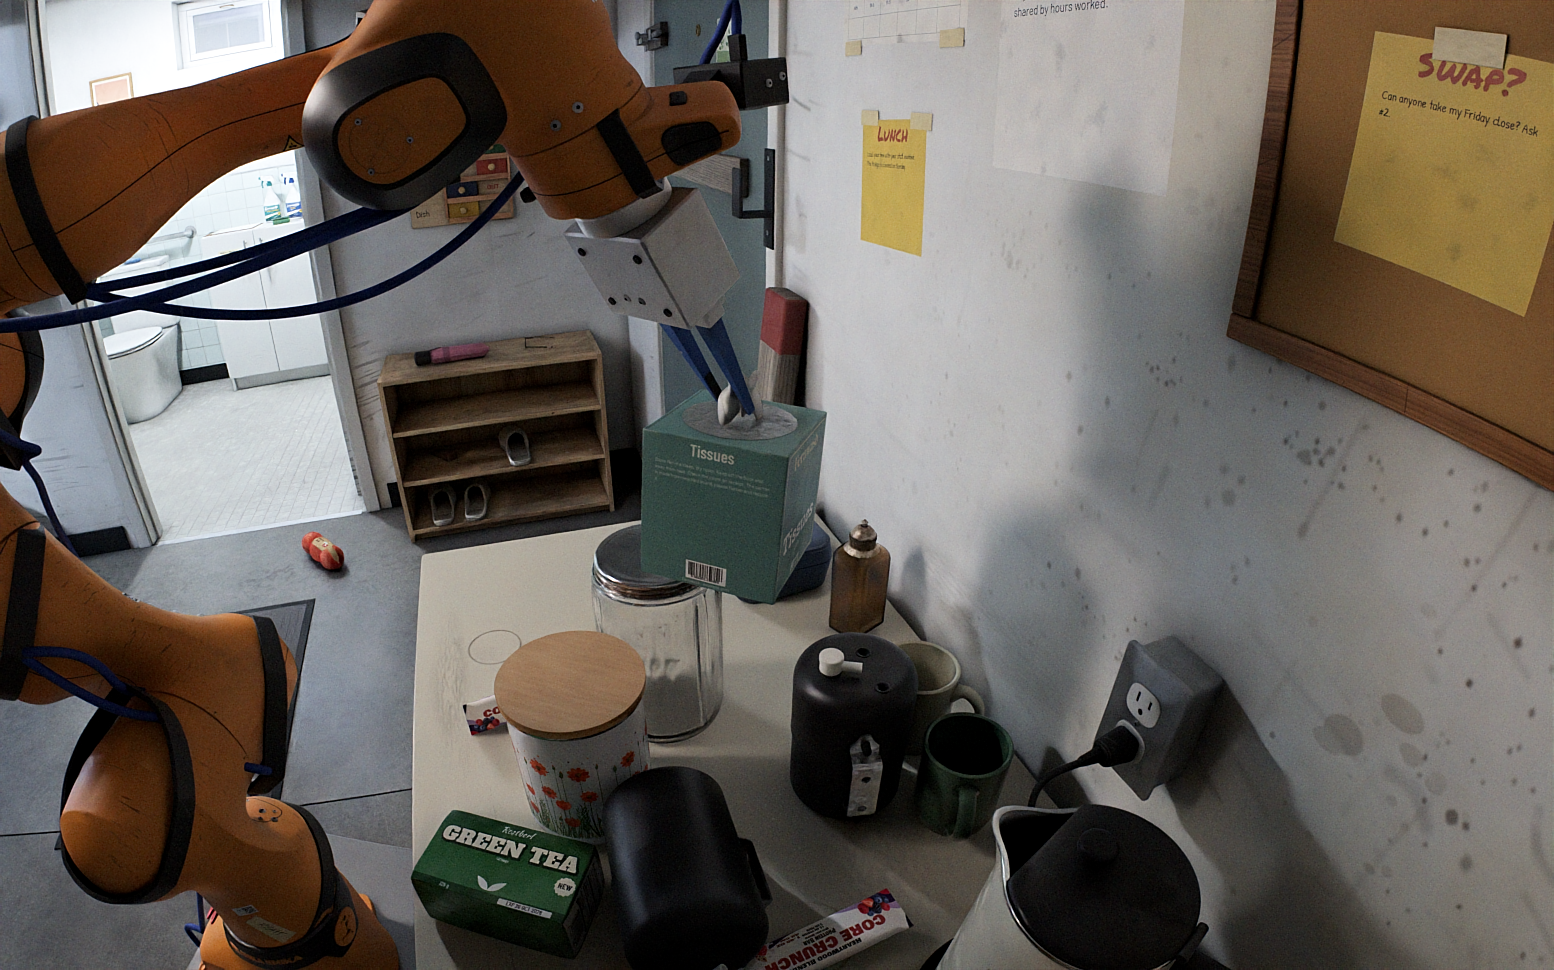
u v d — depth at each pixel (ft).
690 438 1.852
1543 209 0.775
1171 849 1.291
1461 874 1.013
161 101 1.185
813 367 3.782
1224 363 1.516
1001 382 2.342
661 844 1.756
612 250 1.485
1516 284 0.846
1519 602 0.929
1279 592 1.447
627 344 8.982
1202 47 1.368
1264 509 1.466
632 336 8.704
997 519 2.477
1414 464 1.112
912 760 2.452
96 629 1.357
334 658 6.354
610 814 1.927
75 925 3.605
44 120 1.014
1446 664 1.071
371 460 8.513
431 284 7.890
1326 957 1.308
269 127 1.363
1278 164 1.230
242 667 1.638
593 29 1.158
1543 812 0.866
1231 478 1.545
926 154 2.503
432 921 1.855
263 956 1.680
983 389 2.443
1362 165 1.066
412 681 6.159
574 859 1.857
